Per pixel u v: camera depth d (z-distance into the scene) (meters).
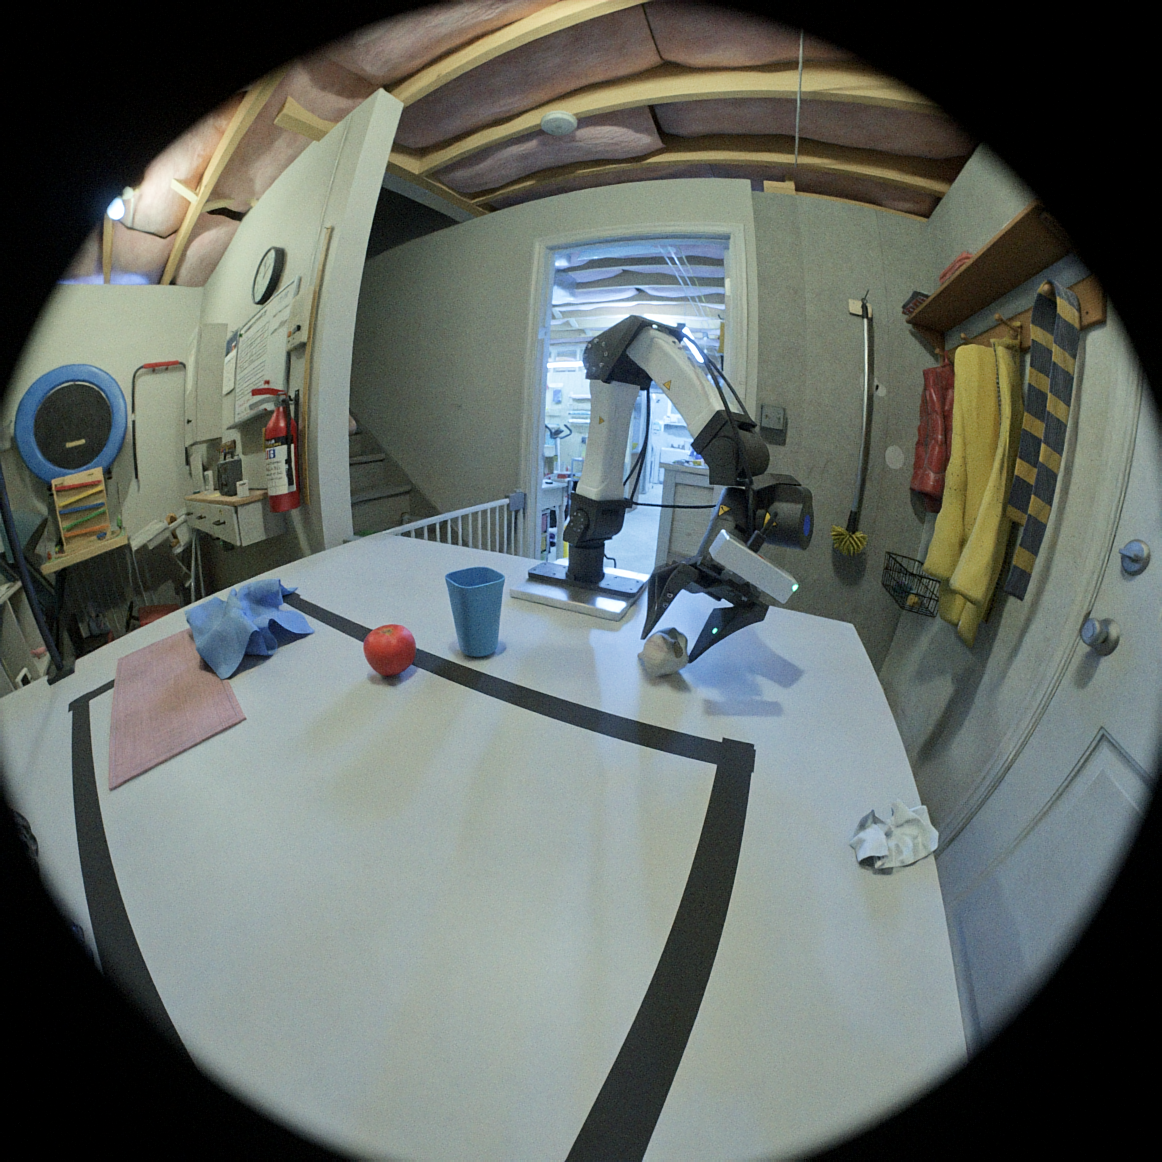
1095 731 0.208
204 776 0.223
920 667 1.021
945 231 0.515
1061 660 0.328
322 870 0.191
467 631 0.465
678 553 2.937
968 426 0.544
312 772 0.275
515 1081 0.084
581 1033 0.116
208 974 0.079
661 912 0.197
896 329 0.916
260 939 0.120
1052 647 0.358
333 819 0.236
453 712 0.386
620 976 0.153
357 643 0.491
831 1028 0.090
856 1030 0.083
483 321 1.639
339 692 0.389
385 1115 0.051
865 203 0.728
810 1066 0.072
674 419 9.419
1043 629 0.405
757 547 0.342
